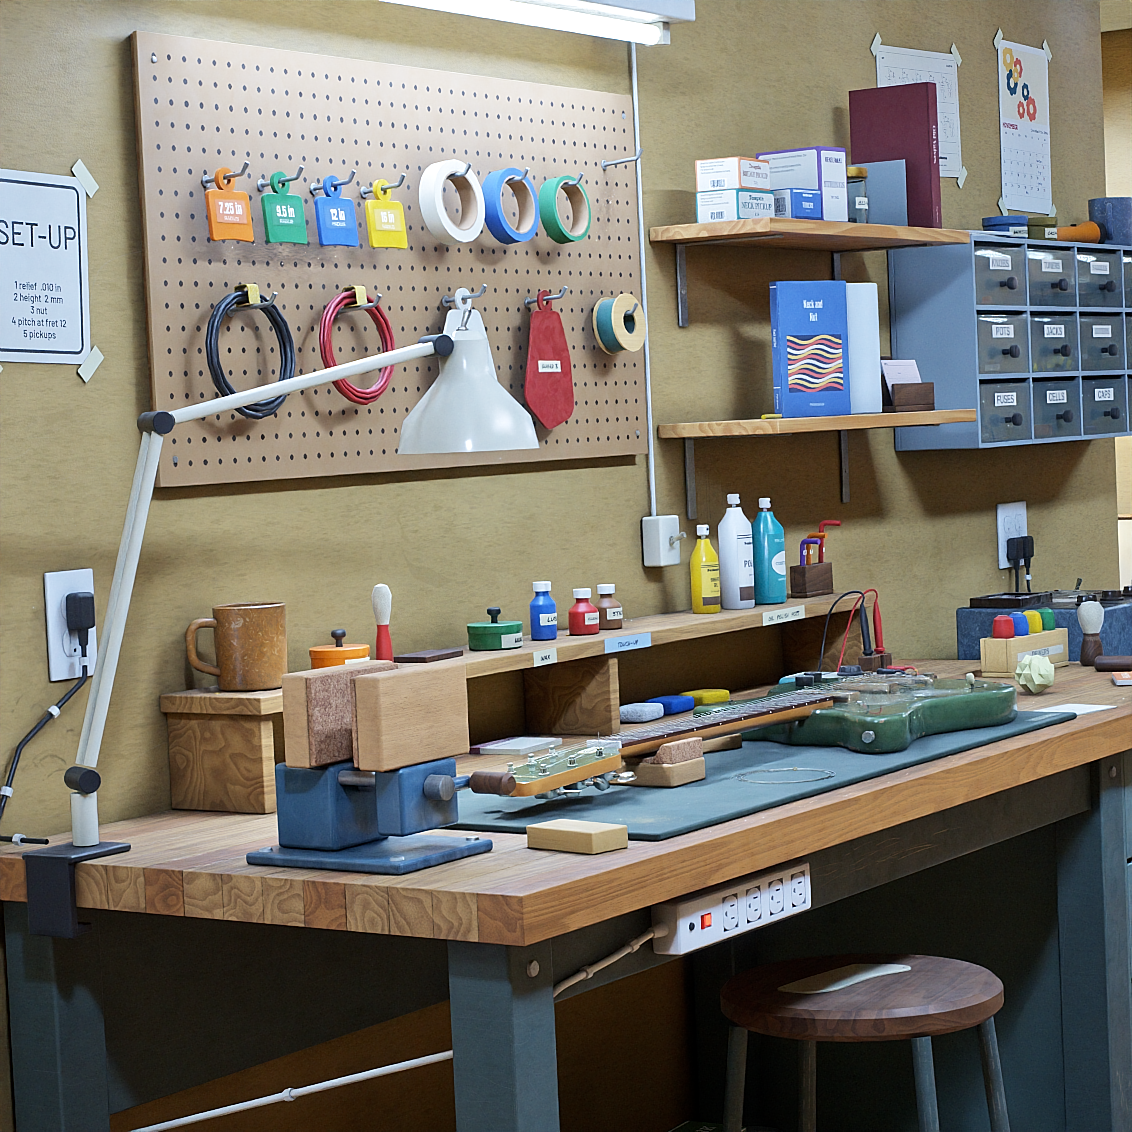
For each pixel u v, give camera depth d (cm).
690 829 268.6
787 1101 390.6
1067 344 462.1
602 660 351.5
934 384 442.4
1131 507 989.5
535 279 358.3
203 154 304.5
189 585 305.3
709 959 388.1
